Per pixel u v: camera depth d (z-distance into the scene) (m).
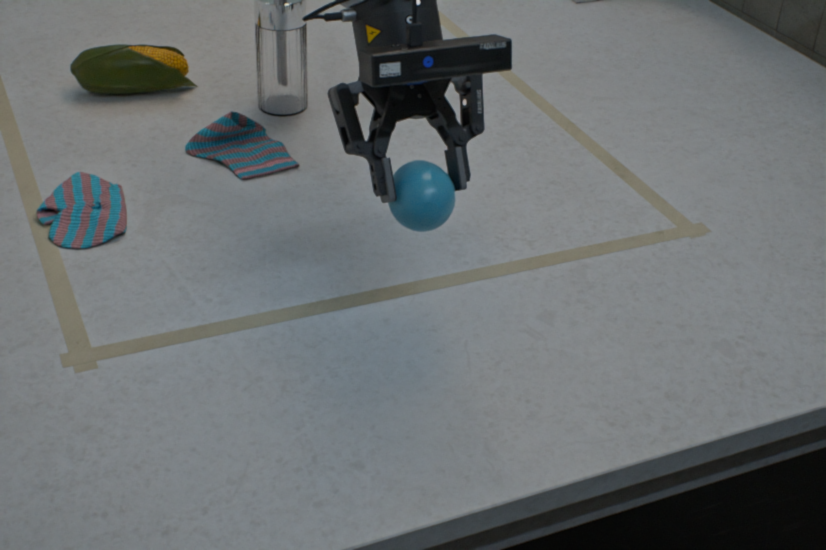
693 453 0.943
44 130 1.350
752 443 0.971
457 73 0.916
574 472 0.905
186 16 1.660
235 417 0.943
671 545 1.502
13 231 1.165
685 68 1.575
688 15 1.742
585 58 1.590
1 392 0.958
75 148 1.316
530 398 0.978
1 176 1.256
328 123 1.394
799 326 1.081
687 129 1.419
